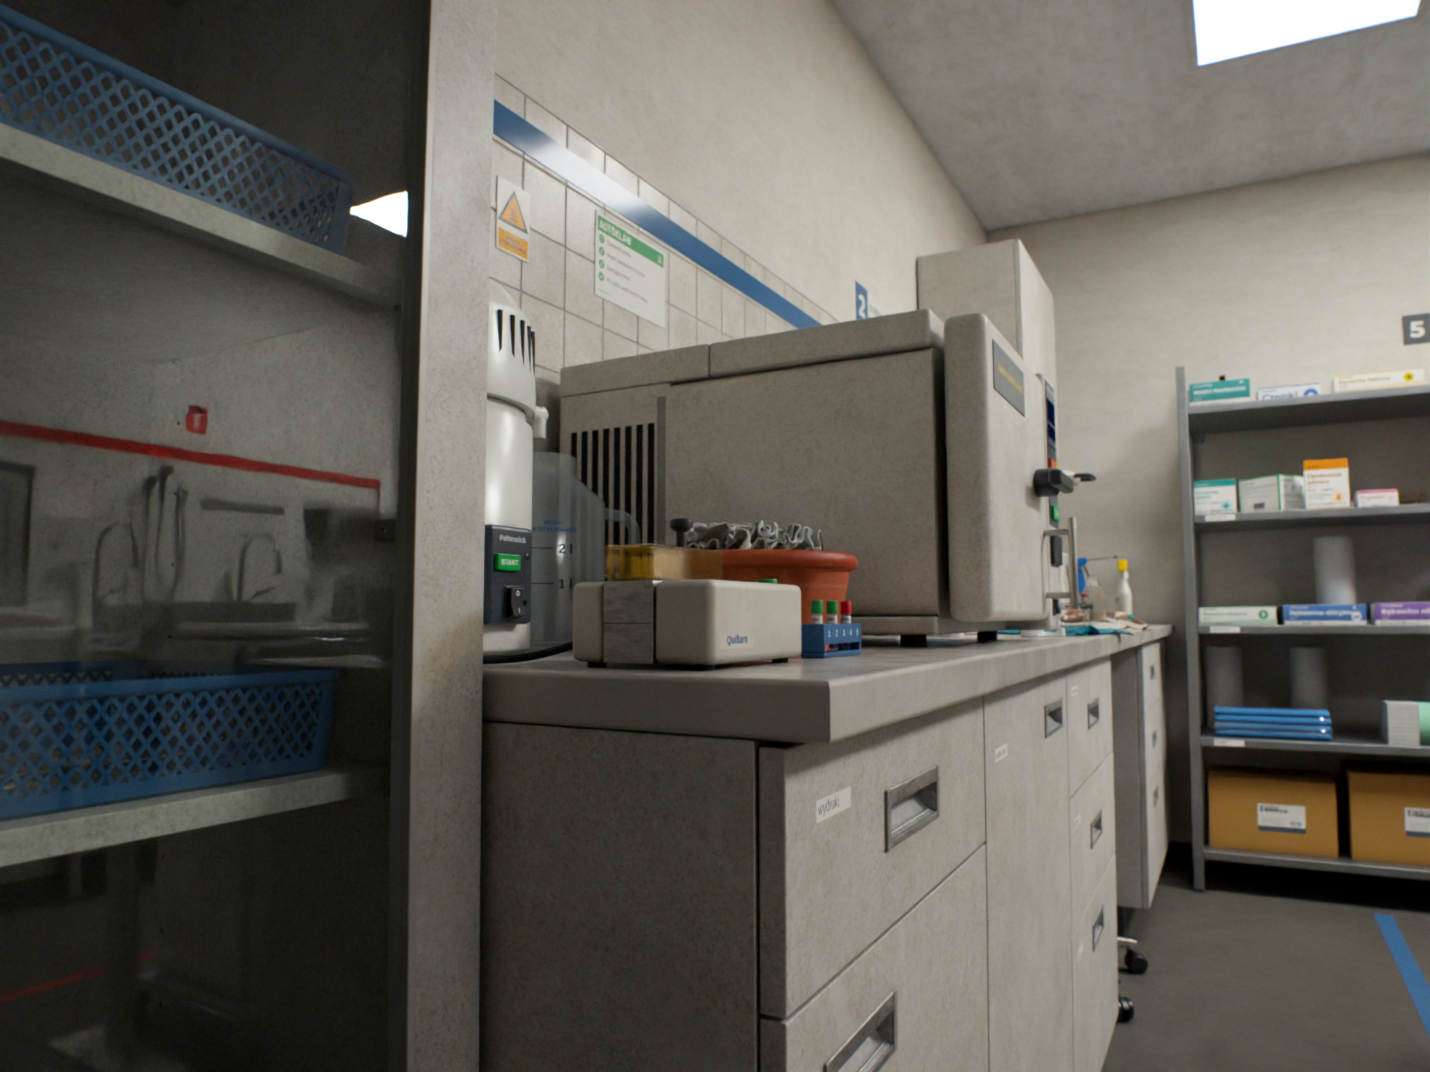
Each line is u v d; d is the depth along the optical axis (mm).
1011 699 1111
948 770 863
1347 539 3129
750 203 2029
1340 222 3421
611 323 1538
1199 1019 2132
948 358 1091
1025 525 1225
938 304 3053
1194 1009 2188
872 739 689
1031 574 1249
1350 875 3270
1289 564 3437
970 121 3145
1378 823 2950
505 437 879
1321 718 3035
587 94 1516
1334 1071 1866
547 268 1398
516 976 642
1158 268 3722
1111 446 3768
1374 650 3289
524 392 909
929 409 1096
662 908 589
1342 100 2977
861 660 780
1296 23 2569
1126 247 3786
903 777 748
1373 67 2788
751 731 566
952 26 2628
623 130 1605
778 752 559
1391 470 3299
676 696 593
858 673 603
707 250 1832
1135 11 2549
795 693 554
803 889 573
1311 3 2480
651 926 592
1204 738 3152
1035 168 3477
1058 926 1340
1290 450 3458
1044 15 2573
